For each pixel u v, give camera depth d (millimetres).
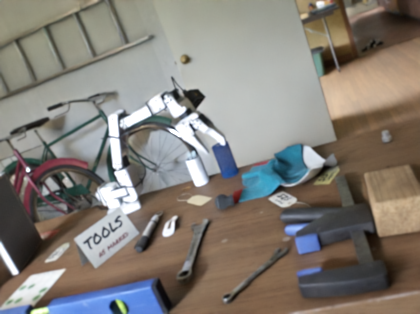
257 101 2949
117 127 1058
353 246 642
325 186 859
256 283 646
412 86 3715
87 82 3335
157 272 787
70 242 1090
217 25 2799
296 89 2931
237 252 750
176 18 2781
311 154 1000
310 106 2967
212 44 2833
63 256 1021
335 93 4430
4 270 1076
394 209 606
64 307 692
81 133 3509
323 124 3006
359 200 759
